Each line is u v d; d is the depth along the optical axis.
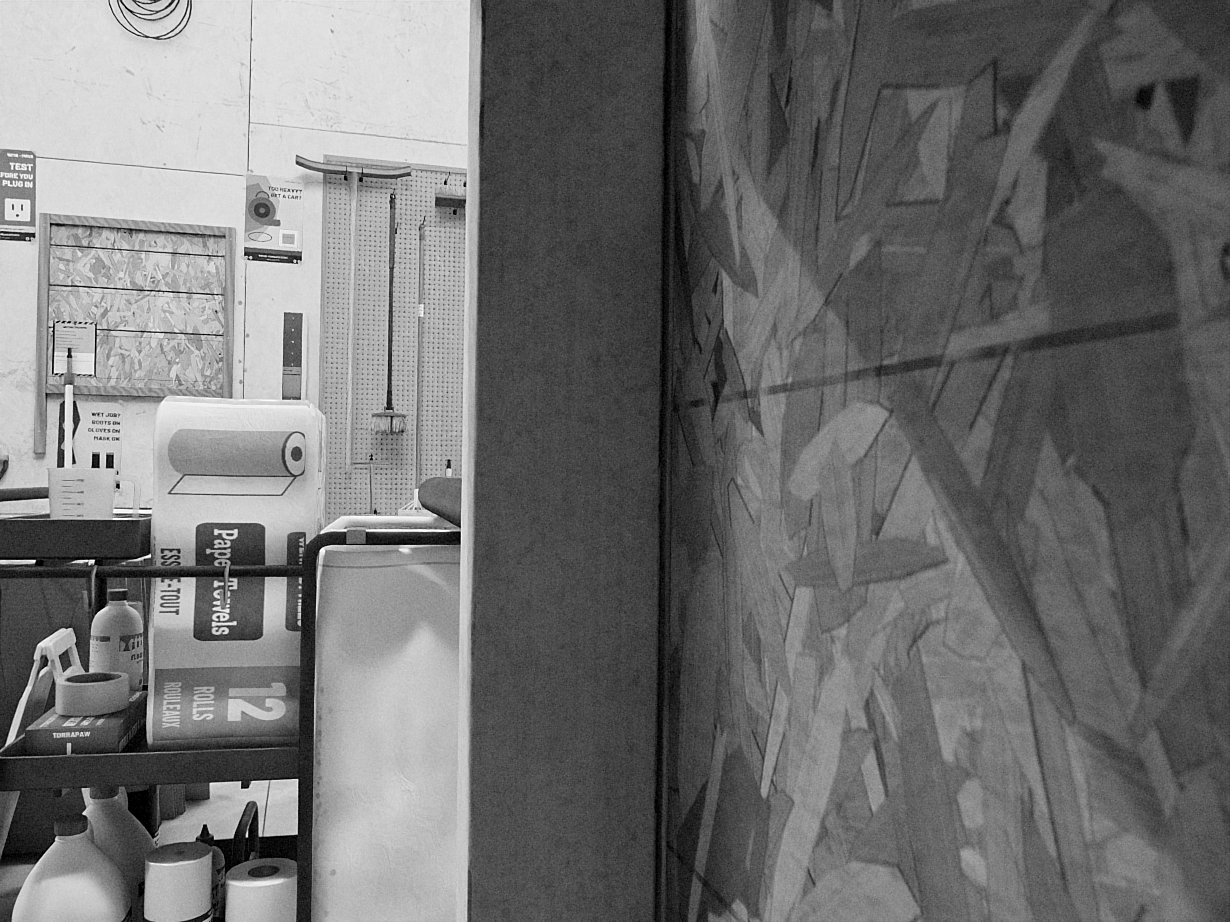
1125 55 0.207
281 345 4.937
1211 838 0.184
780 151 0.361
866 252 0.304
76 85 4.725
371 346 5.084
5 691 2.255
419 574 1.534
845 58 0.318
